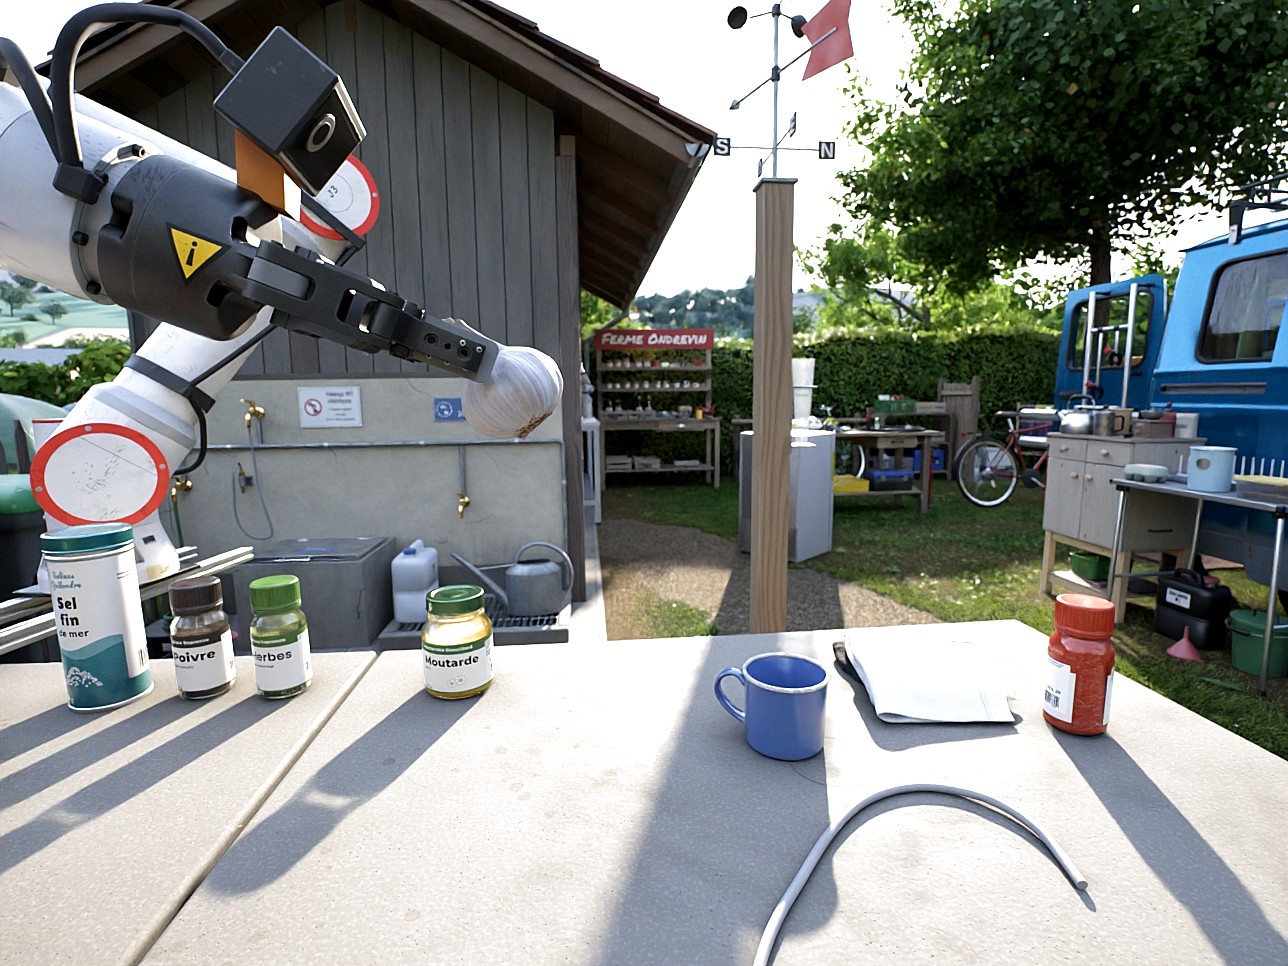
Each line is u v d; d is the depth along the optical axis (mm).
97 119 717
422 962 275
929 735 459
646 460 7388
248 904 307
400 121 2906
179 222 257
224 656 529
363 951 281
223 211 264
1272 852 329
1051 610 3117
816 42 1004
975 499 5929
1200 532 3029
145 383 668
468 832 361
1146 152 6798
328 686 547
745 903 308
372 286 261
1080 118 6624
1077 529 3138
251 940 286
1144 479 2653
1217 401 2925
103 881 319
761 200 1119
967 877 321
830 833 350
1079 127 6589
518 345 3108
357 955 279
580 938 288
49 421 713
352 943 285
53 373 31428
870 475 5737
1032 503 6123
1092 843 342
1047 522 3349
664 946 283
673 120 2858
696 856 341
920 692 489
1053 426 4204
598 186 3920
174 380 678
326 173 318
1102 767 413
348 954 279
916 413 7675
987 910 299
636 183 3363
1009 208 7270
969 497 5913
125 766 423
